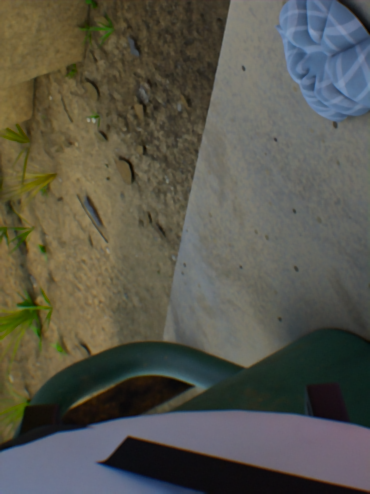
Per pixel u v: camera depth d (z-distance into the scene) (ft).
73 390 2.244
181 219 8.407
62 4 8.280
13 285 12.172
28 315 11.674
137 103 8.374
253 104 2.151
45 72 8.657
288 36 1.886
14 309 12.411
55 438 0.343
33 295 11.733
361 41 1.796
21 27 8.175
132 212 9.056
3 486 0.318
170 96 7.945
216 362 2.293
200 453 0.305
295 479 0.275
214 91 2.260
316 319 2.209
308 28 1.844
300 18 1.867
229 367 2.282
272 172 2.171
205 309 2.595
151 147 8.426
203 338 2.653
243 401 1.960
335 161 1.988
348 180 1.974
